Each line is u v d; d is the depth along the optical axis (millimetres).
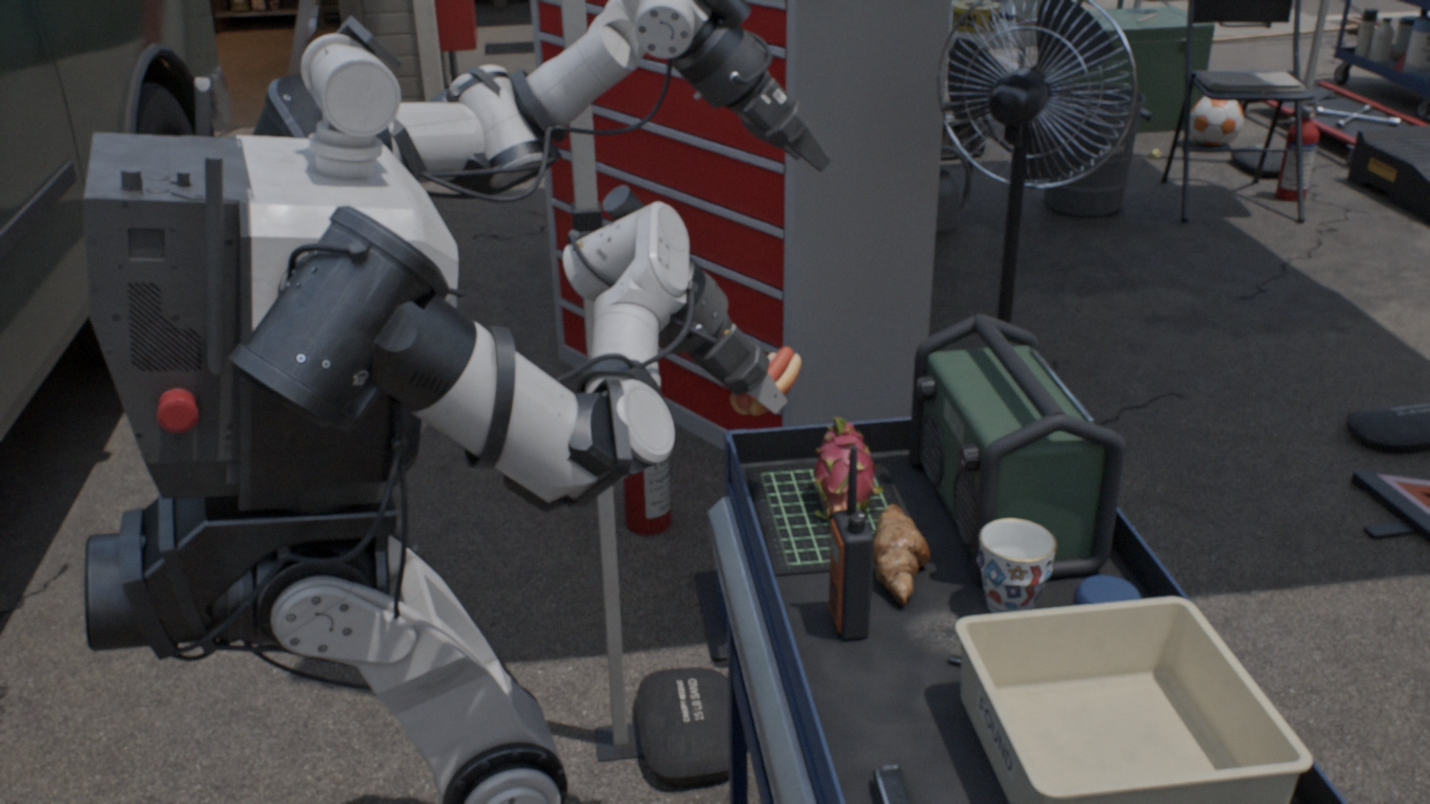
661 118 3137
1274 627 2687
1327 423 3441
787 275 2963
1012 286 2827
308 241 1068
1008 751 1149
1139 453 3320
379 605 1302
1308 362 3761
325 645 1289
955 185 4717
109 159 1119
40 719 2507
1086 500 1438
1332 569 2863
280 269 1067
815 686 1318
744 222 3014
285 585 1276
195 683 2591
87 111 3052
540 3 3363
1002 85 2557
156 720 2497
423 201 1201
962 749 1235
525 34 7842
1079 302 4169
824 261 3008
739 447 1696
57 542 3047
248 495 1184
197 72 4082
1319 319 4020
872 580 1370
